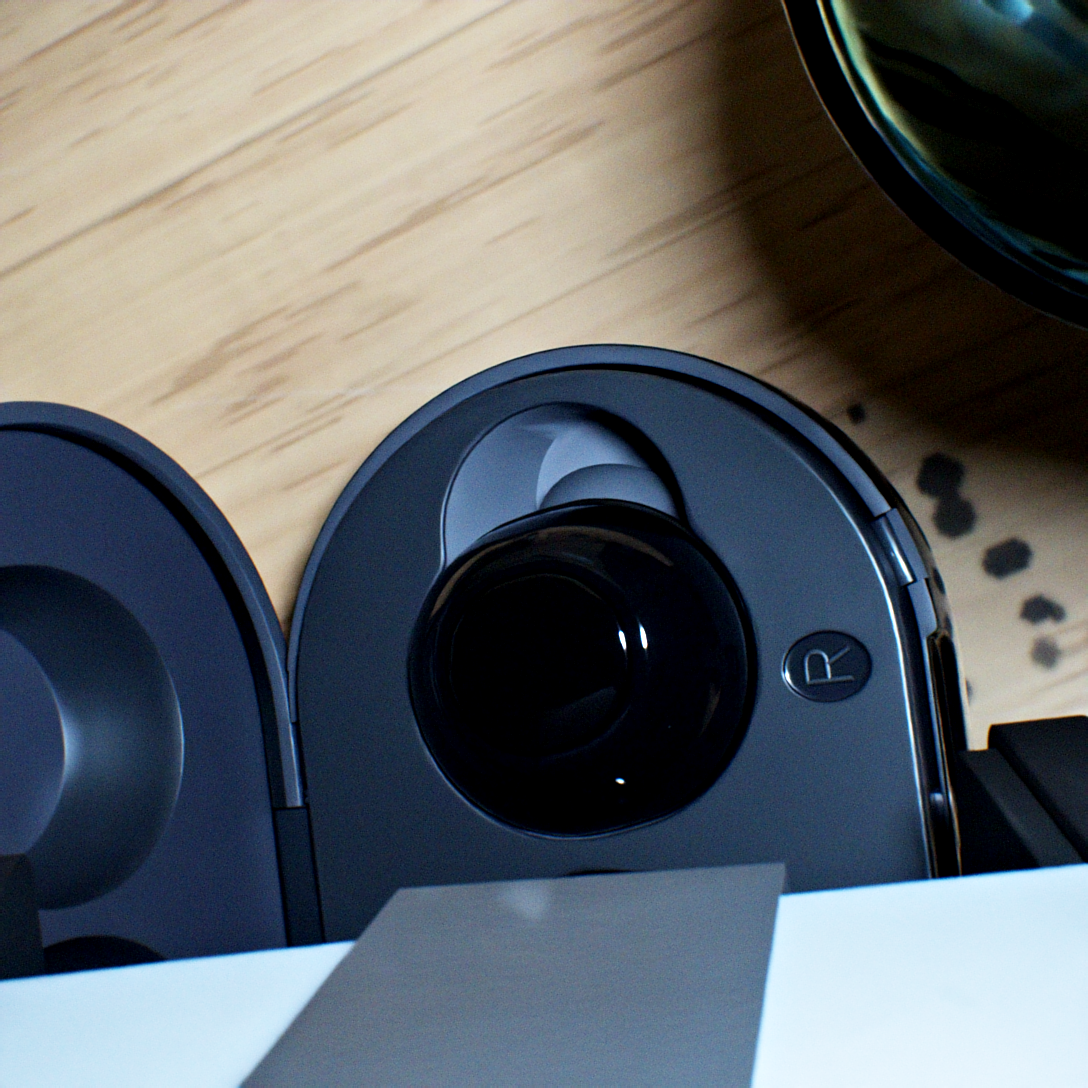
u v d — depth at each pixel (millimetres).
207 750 211
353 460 235
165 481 209
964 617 217
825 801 197
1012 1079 74
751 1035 71
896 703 195
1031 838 144
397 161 234
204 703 212
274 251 238
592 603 195
